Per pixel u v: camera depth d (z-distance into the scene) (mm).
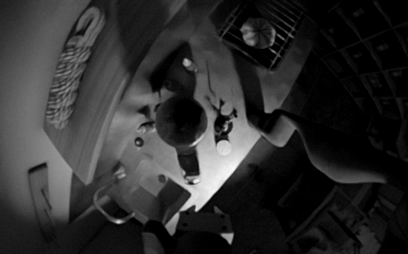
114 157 732
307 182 1286
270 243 1753
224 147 678
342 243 458
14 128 142
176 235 155
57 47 172
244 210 1720
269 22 599
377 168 94
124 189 857
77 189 490
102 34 172
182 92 719
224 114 706
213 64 679
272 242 1746
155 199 1075
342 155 161
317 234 870
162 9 156
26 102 157
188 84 710
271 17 592
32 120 188
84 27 148
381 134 1049
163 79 723
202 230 156
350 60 889
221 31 562
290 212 1434
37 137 217
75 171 217
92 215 824
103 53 176
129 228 1538
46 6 98
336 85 1324
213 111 711
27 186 206
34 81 159
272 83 652
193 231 154
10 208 134
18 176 170
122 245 1248
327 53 1098
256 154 1600
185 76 706
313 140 234
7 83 99
